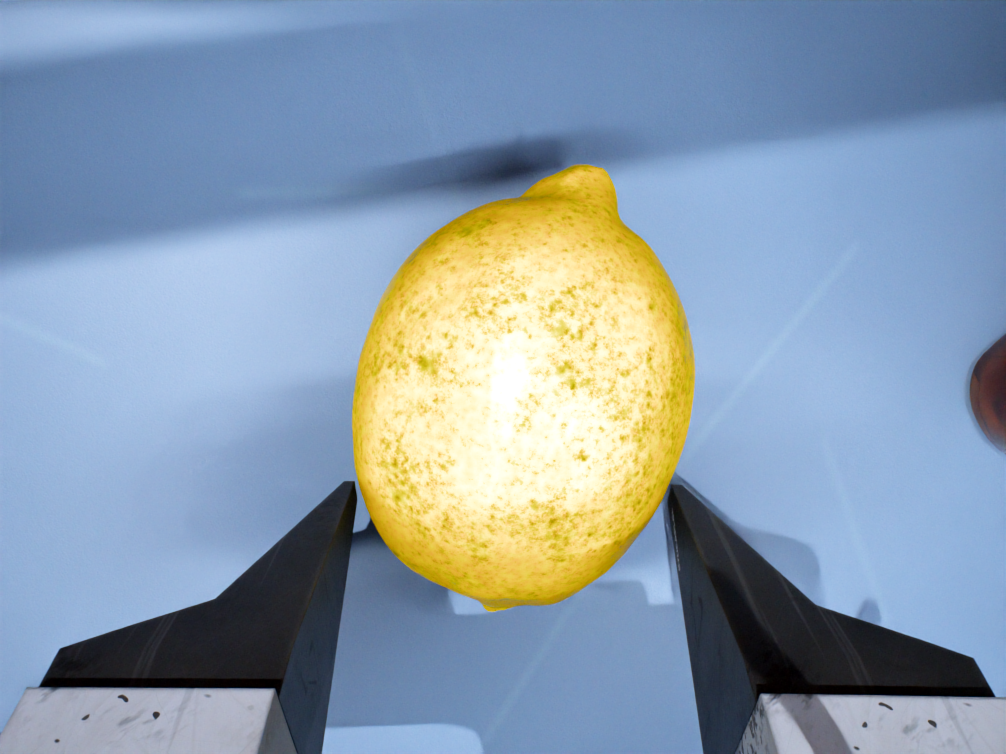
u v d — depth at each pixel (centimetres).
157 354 19.1
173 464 19.6
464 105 19.1
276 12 18.3
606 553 14.7
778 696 11.0
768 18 19.7
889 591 22.5
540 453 13.3
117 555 19.7
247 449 19.7
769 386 21.2
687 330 15.5
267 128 18.7
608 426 13.5
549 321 13.2
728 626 12.6
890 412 21.7
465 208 19.5
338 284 19.4
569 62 19.3
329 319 19.5
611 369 13.5
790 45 19.9
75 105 18.1
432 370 13.6
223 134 18.6
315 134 18.8
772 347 21.0
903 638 12.3
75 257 18.6
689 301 20.6
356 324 19.6
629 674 21.9
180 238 18.8
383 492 14.6
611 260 14.1
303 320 19.4
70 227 18.5
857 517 22.1
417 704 21.3
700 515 15.6
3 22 17.7
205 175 18.6
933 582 22.7
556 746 22.0
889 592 22.5
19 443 19.0
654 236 20.2
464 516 13.7
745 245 20.5
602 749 22.2
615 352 13.5
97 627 19.9
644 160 19.9
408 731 21.4
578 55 19.3
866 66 20.2
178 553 19.9
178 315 19.0
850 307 21.1
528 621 21.3
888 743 10.5
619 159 19.8
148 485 19.6
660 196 20.1
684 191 20.1
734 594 13.2
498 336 13.2
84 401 19.1
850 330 21.2
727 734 12.6
